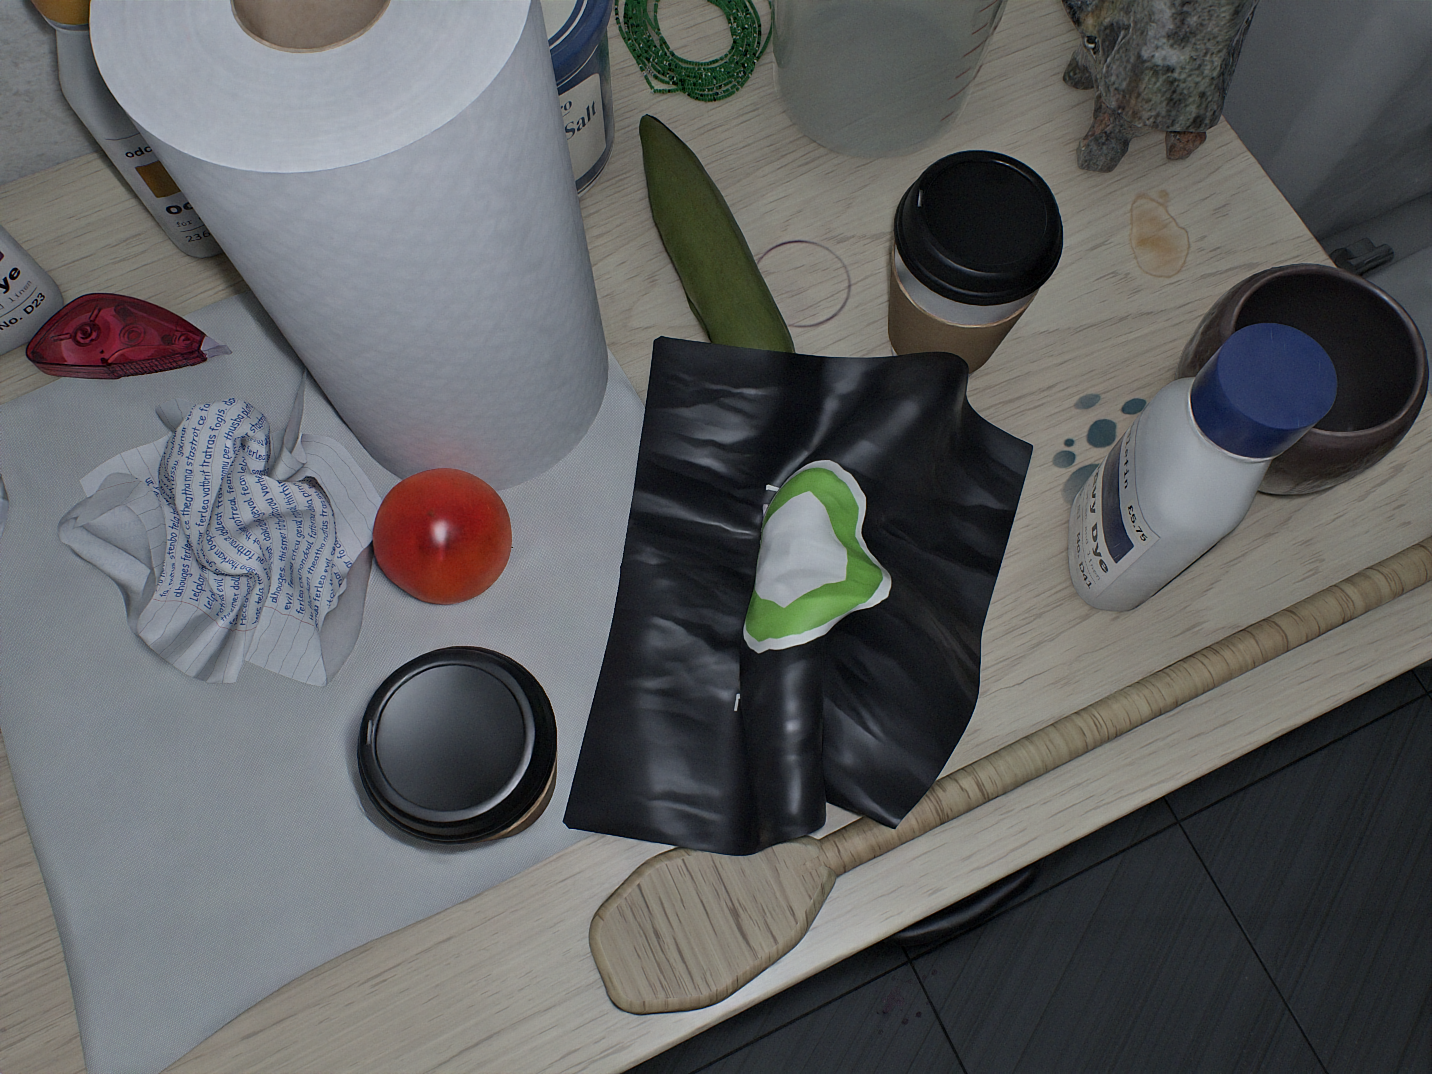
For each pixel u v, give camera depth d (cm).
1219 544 52.3
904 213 46.1
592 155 56.2
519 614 51.0
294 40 36.7
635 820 47.0
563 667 50.2
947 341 49.2
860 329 55.8
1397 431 45.0
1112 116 56.0
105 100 46.7
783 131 59.6
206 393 54.5
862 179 58.6
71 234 57.4
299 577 49.8
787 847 46.4
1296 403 36.2
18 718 49.4
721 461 51.4
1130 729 48.4
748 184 58.5
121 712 49.5
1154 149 59.3
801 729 43.6
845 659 46.4
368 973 46.2
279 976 46.0
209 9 32.9
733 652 50.0
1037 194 46.0
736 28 61.2
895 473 47.9
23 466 53.2
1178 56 51.9
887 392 49.5
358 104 31.7
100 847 47.6
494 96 32.5
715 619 50.1
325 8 36.6
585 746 48.7
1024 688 50.1
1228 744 49.3
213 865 47.5
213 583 50.8
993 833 48.1
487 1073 45.1
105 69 32.2
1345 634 50.9
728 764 48.0
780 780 43.3
